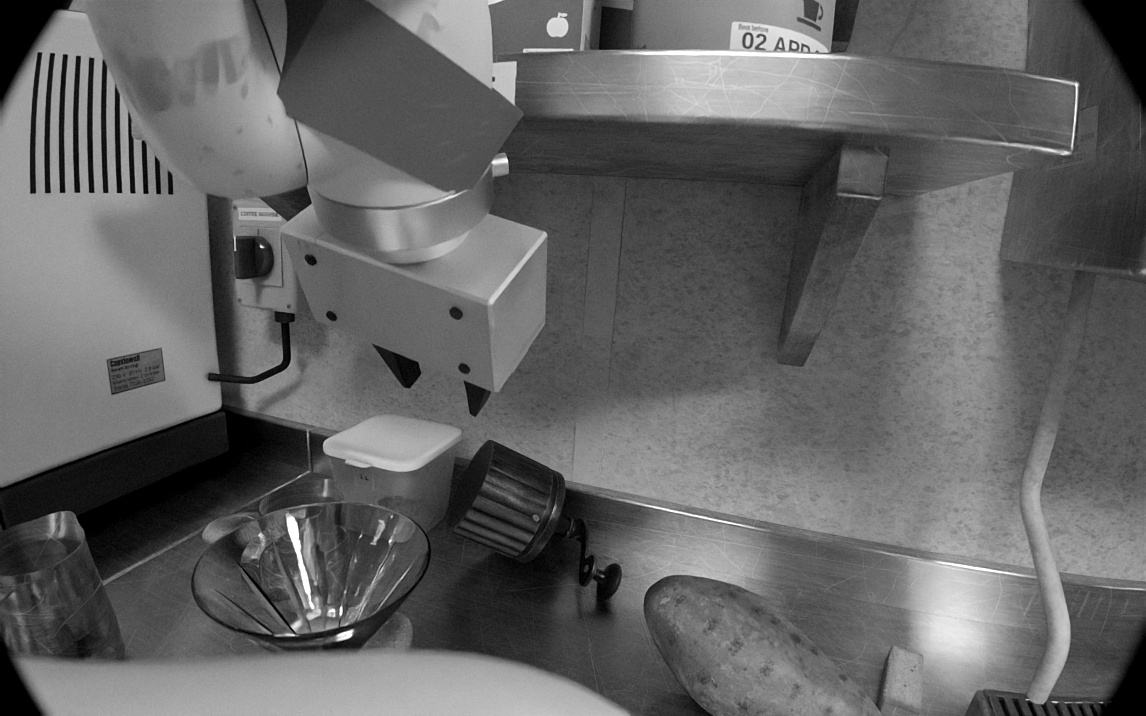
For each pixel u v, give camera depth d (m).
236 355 0.757
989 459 0.486
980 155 0.237
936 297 0.472
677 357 0.560
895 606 0.524
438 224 0.210
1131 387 0.430
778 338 0.525
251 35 0.137
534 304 0.271
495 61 0.271
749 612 0.377
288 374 0.732
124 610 0.432
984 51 0.413
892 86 0.220
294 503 0.503
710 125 0.251
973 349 0.471
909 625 0.496
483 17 0.172
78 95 0.465
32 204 0.446
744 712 0.345
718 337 0.542
